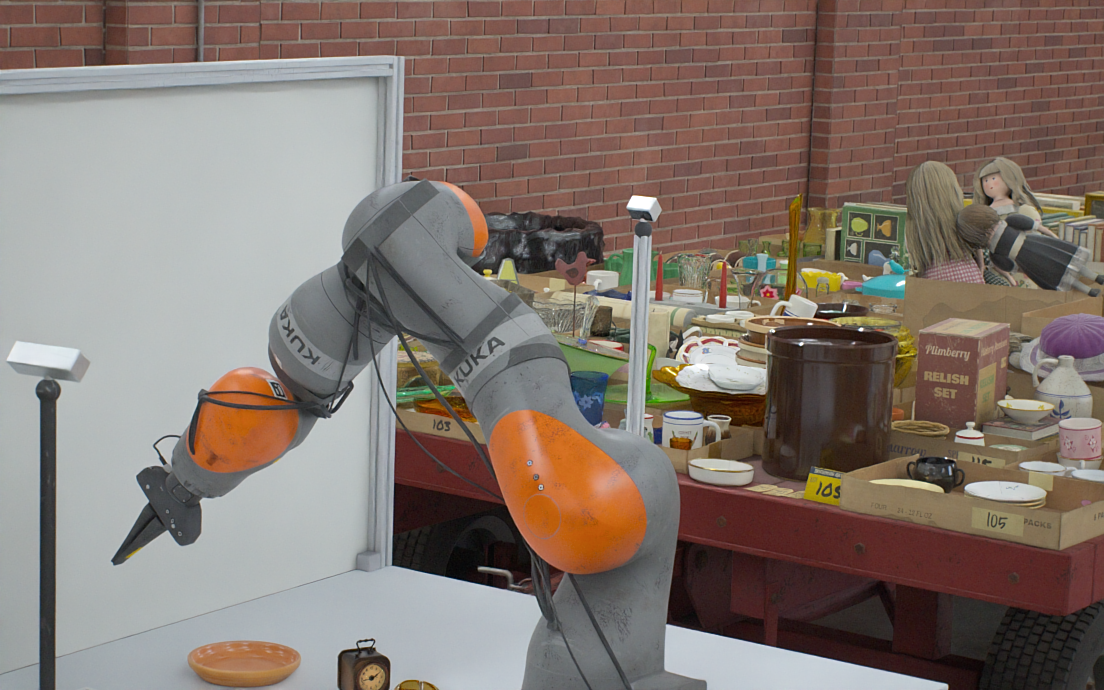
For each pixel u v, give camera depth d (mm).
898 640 5469
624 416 5223
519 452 3106
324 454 4163
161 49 8112
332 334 3321
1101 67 14013
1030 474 4691
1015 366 5486
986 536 4450
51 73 3524
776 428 4857
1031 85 13351
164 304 3809
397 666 3727
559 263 5812
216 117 3854
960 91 12722
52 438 2826
